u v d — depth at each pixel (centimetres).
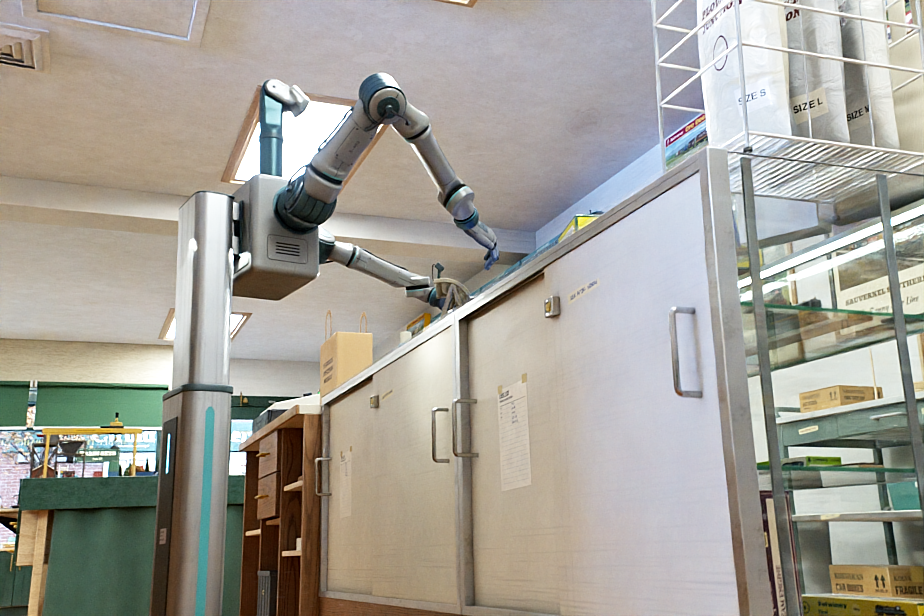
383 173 598.9
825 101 156.9
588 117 529.7
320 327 1002.1
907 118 168.1
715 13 154.2
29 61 458.1
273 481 389.4
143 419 1034.2
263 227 231.6
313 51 453.5
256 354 1126.6
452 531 225.3
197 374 220.8
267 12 421.4
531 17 429.7
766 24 155.0
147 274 798.9
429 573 238.1
